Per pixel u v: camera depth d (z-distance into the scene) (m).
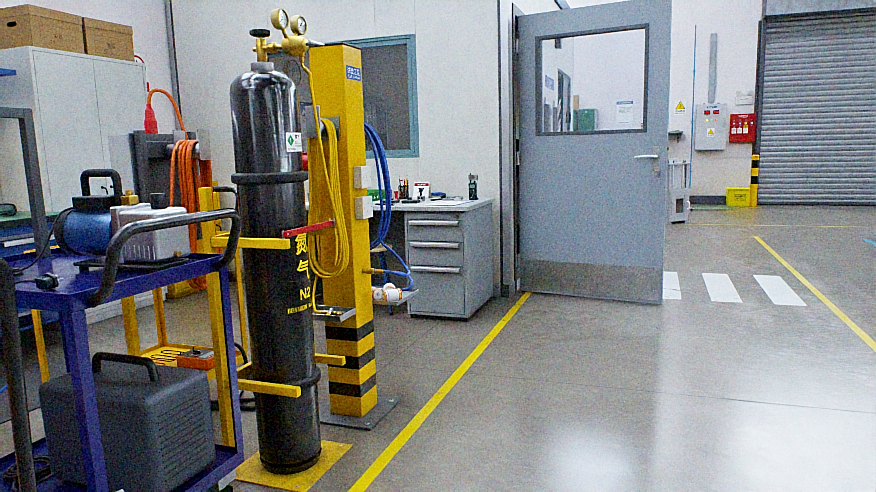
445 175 4.476
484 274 4.187
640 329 3.598
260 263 1.928
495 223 4.407
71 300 1.247
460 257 3.791
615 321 3.779
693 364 2.997
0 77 3.667
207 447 1.696
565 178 4.328
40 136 3.641
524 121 4.413
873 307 3.911
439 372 2.993
